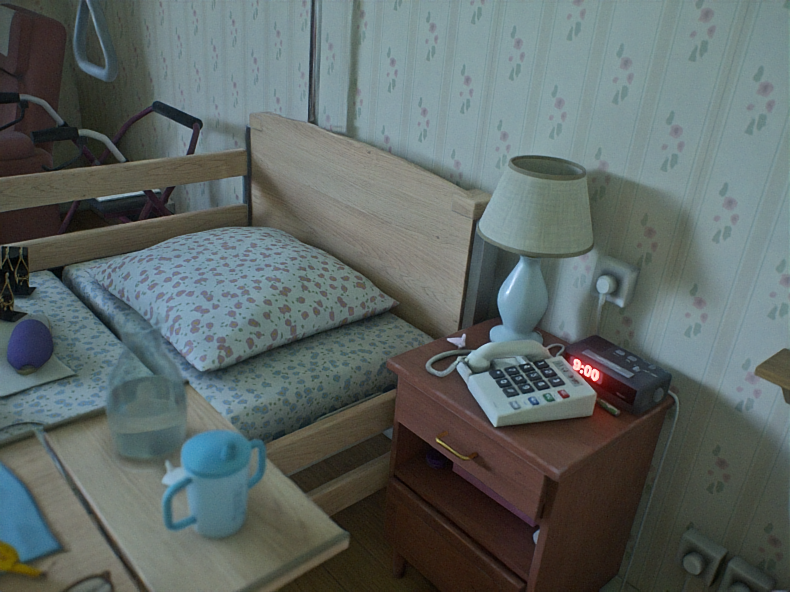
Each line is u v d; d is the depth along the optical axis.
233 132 2.534
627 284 1.439
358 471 1.635
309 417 1.539
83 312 1.721
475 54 1.636
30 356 1.456
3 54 2.802
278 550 0.814
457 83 1.697
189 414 1.028
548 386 1.337
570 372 1.379
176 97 2.796
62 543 0.800
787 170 1.201
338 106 2.055
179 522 0.798
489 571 1.412
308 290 1.688
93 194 1.979
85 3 1.455
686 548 1.487
